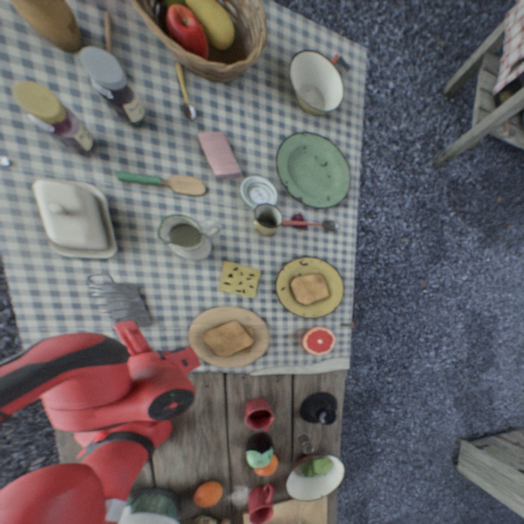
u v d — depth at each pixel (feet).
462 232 6.048
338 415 2.882
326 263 2.367
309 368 2.592
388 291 5.633
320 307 2.459
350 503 6.582
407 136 4.995
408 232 5.474
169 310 2.020
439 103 5.119
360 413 6.064
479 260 6.452
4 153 1.519
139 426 1.876
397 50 4.564
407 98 4.831
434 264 5.944
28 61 1.479
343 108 2.196
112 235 1.749
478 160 5.773
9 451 3.698
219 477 2.490
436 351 6.575
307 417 2.708
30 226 1.626
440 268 6.058
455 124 5.348
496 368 7.690
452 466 7.934
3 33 1.424
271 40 1.899
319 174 2.217
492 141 5.798
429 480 7.730
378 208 5.095
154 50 1.671
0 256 3.241
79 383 0.972
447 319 6.464
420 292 5.946
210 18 1.579
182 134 1.818
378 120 4.733
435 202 5.615
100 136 1.660
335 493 3.116
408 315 5.958
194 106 1.810
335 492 3.112
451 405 7.241
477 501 8.909
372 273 5.371
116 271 1.840
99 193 1.680
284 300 2.293
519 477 5.905
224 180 1.975
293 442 2.740
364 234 5.092
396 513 7.341
